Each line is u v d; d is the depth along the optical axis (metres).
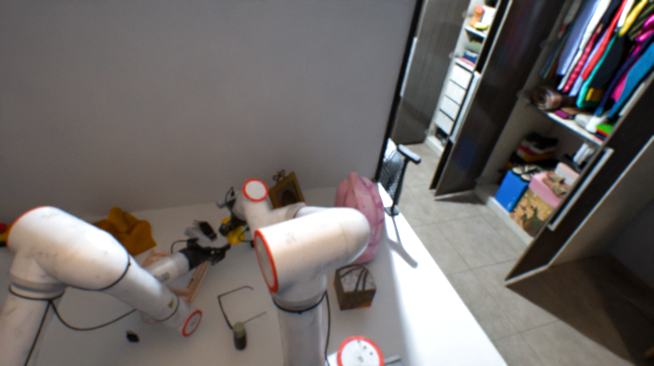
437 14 2.877
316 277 0.582
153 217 1.457
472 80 2.418
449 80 3.333
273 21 1.161
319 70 1.326
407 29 1.334
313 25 1.211
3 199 1.256
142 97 1.183
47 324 0.689
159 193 1.451
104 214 1.431
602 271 2.518
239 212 1.036
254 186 0.990
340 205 1.295
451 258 2.484
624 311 2.249
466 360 1.083
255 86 1.286
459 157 2.757
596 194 1.974
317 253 0.565
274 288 0.559
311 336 0.646
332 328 1.128
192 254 1.036
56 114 1.131
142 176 1.375
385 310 1.200
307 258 0.557
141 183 1.393
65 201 1.338
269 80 1.288
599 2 1.984
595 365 1.933
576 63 2.188
